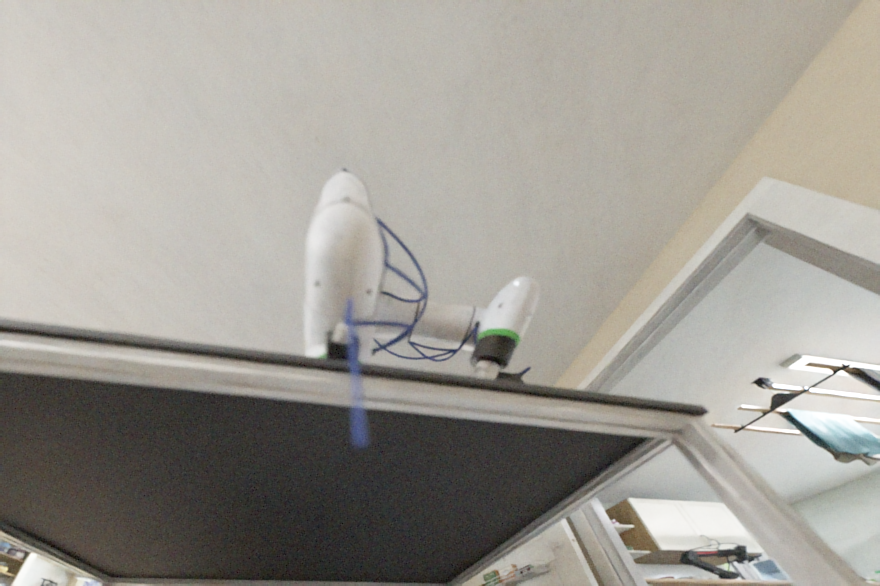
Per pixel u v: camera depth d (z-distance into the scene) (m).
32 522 0.927
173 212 1.087
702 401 1.916
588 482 0.804
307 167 0.999
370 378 0.504
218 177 1.014
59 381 0.502
